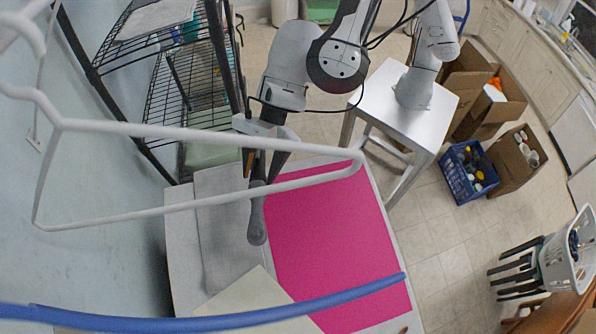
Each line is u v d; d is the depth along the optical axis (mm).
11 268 146
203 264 531
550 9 1442
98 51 448
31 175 241
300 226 587
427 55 752
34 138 247
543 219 1407
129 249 553
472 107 1405
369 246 563
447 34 589
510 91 1455
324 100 1923
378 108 934
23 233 195
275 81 455
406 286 514
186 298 492
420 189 1566
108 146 548
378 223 590
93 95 480
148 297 562
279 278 526
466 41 1225
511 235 1371
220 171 644
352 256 552
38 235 232
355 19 358
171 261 533
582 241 678
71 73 373
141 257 605
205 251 544
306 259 549
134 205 646
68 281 276
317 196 624
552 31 1570
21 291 150
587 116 1188
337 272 534
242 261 536
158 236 760
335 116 1846
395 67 1067
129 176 649
